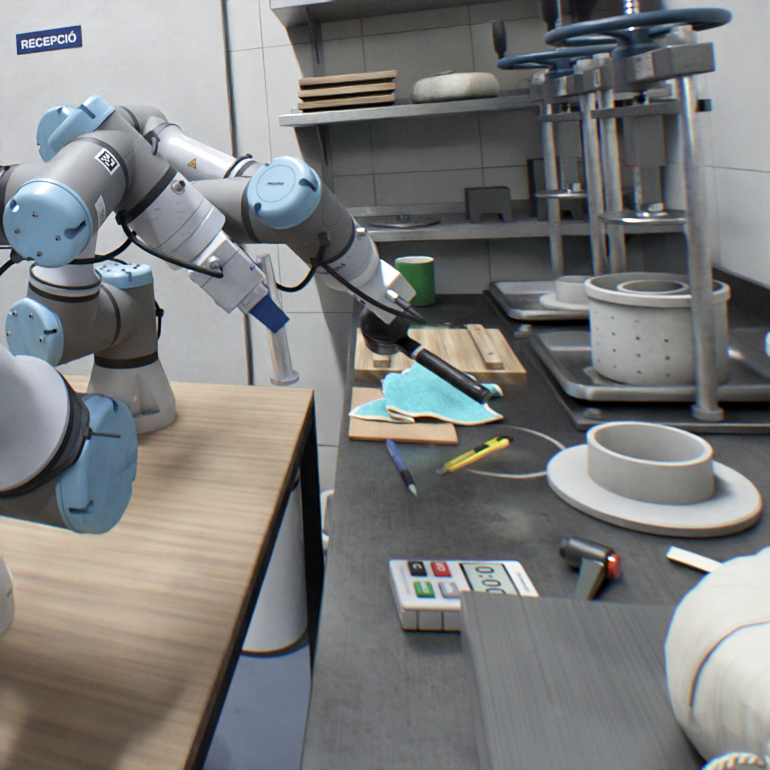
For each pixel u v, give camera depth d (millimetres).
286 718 1419
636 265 1767
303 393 994
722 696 267
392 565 556
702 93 1371
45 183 490
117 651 494
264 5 2117
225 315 2105
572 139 1299
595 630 389
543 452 768
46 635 517
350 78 1755
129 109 864
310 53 2069
